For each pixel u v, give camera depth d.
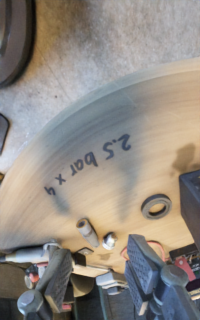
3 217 0.063
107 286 0.340
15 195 0.055
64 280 0.067
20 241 0.104
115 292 0.339
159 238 0.206
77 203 0.094
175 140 0.057
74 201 0.090
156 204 0.123
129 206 0.117
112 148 0.057
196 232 0.111
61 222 0.108
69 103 0.200
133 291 0.083
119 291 0.347
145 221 0.149
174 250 0.283
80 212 0.105
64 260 0.070
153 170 0.082
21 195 0.058
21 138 0.232
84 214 0.109
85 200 0.094
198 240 0.114
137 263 0.074
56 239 0.130
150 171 0.082
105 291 0.693
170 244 0.245
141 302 0.069
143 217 0.140
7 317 0.281
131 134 0.050
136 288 0.078
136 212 0.129
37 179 0.055
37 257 0.121
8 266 0.379
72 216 0.106
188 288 0.333
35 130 0.240
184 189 0.092
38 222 0.094
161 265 0.060
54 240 0.127
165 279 0.050
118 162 0.069
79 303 0.727
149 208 0.118
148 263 0.059
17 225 0.082
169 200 0.112
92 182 0.079
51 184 0.066
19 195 0.057
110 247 0.153
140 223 0.151
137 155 0.067
